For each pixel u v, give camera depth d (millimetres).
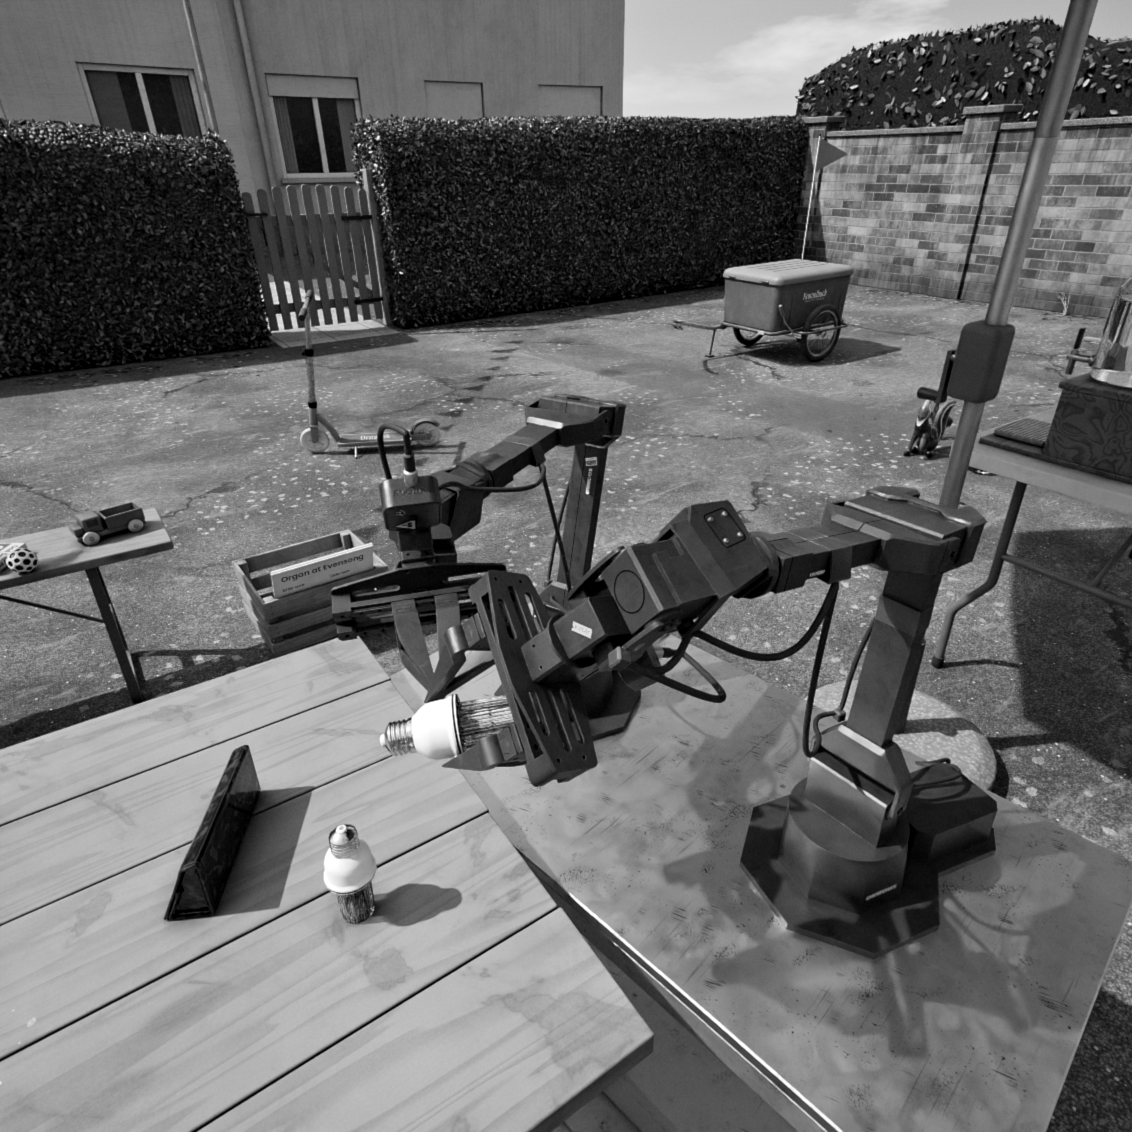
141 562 2985
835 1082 675
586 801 956
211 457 3996
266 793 907
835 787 808
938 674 2293
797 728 1071
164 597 2749
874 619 765
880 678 746
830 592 555
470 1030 662
